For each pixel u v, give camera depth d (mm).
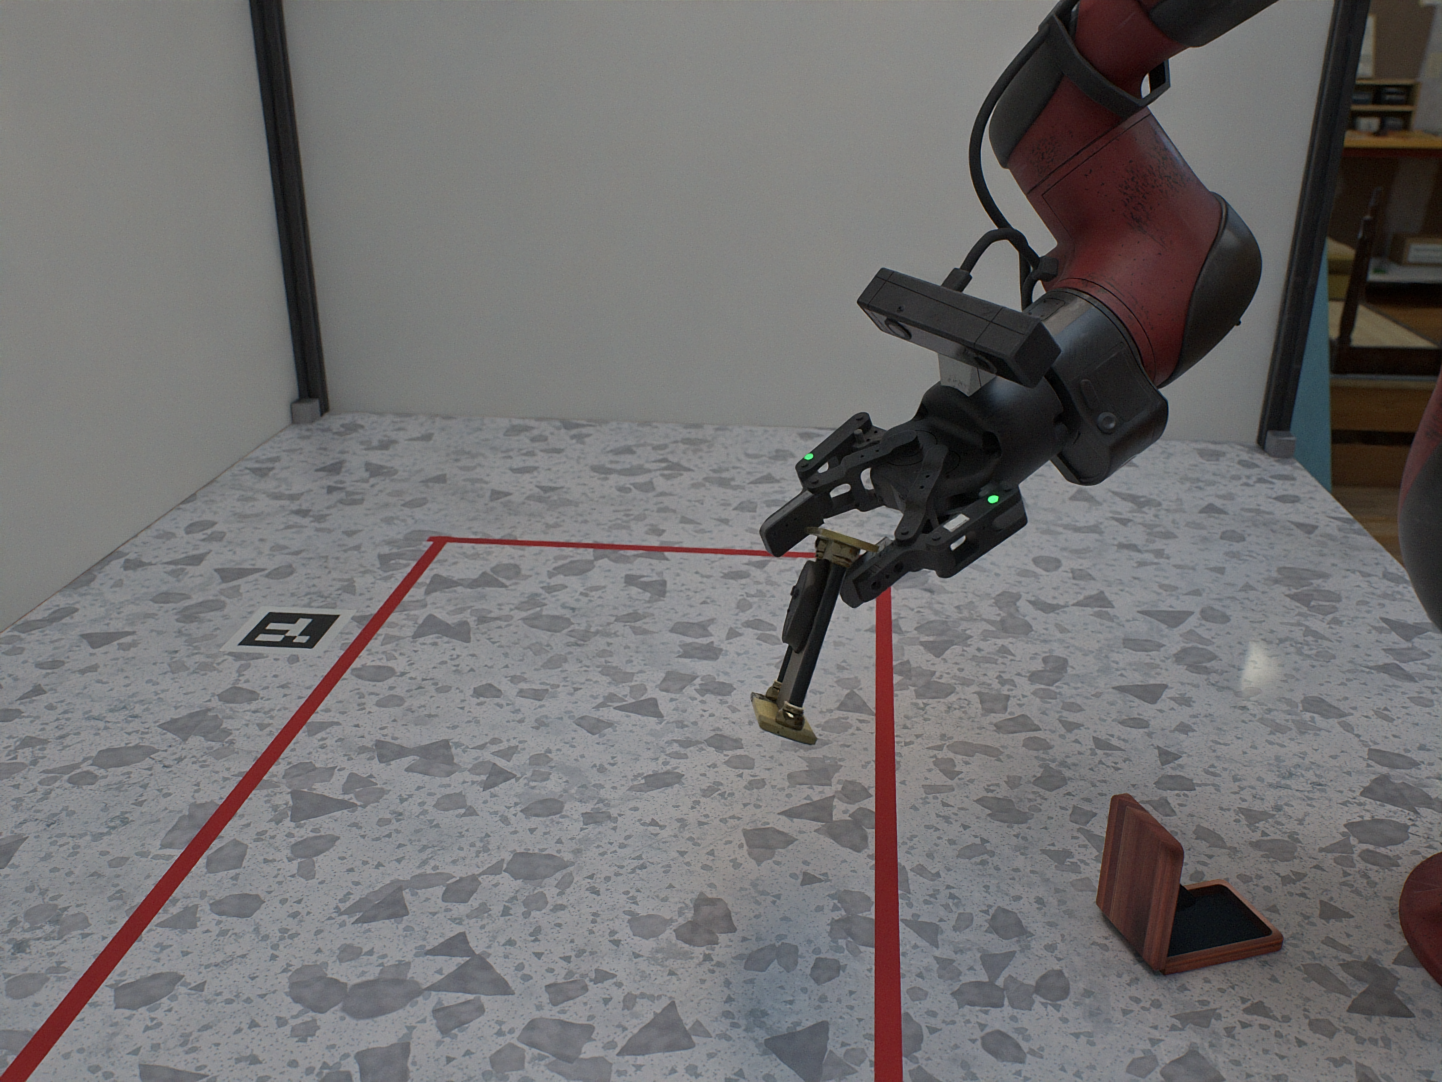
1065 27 709
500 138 1592
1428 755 948
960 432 713
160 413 1370
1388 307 6252
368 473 1517
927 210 1574
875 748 952
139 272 1318
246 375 1566
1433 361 3714
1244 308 755
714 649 1100
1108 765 932
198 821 862
